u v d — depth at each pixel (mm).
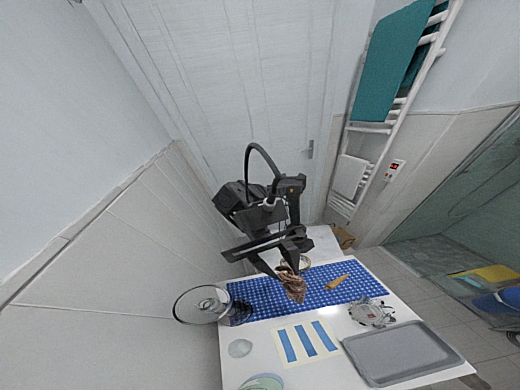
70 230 222
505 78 539
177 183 736
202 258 647
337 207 1513
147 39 676
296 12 690
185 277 462
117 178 366
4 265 157
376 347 363
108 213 296
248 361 373
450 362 316
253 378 322
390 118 833
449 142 716
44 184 219
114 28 639
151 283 326
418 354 345
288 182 401
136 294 281
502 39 469
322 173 1454
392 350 356
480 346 967
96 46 540
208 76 802
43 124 253
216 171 1242
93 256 238
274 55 784
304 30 736
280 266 232
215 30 690
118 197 338
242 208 248
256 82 854
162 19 645
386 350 357
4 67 233
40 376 147
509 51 478
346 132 1073
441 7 523
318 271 538
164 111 883
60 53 357
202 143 1056
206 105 896
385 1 672
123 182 373
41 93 272
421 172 848
